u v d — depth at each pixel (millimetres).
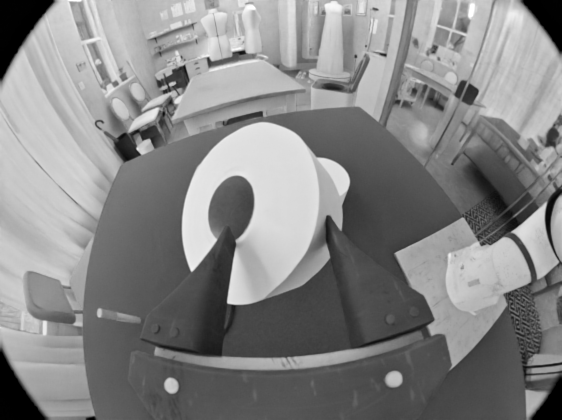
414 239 403
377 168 545
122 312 310
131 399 186
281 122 712
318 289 355
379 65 1353
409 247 383
